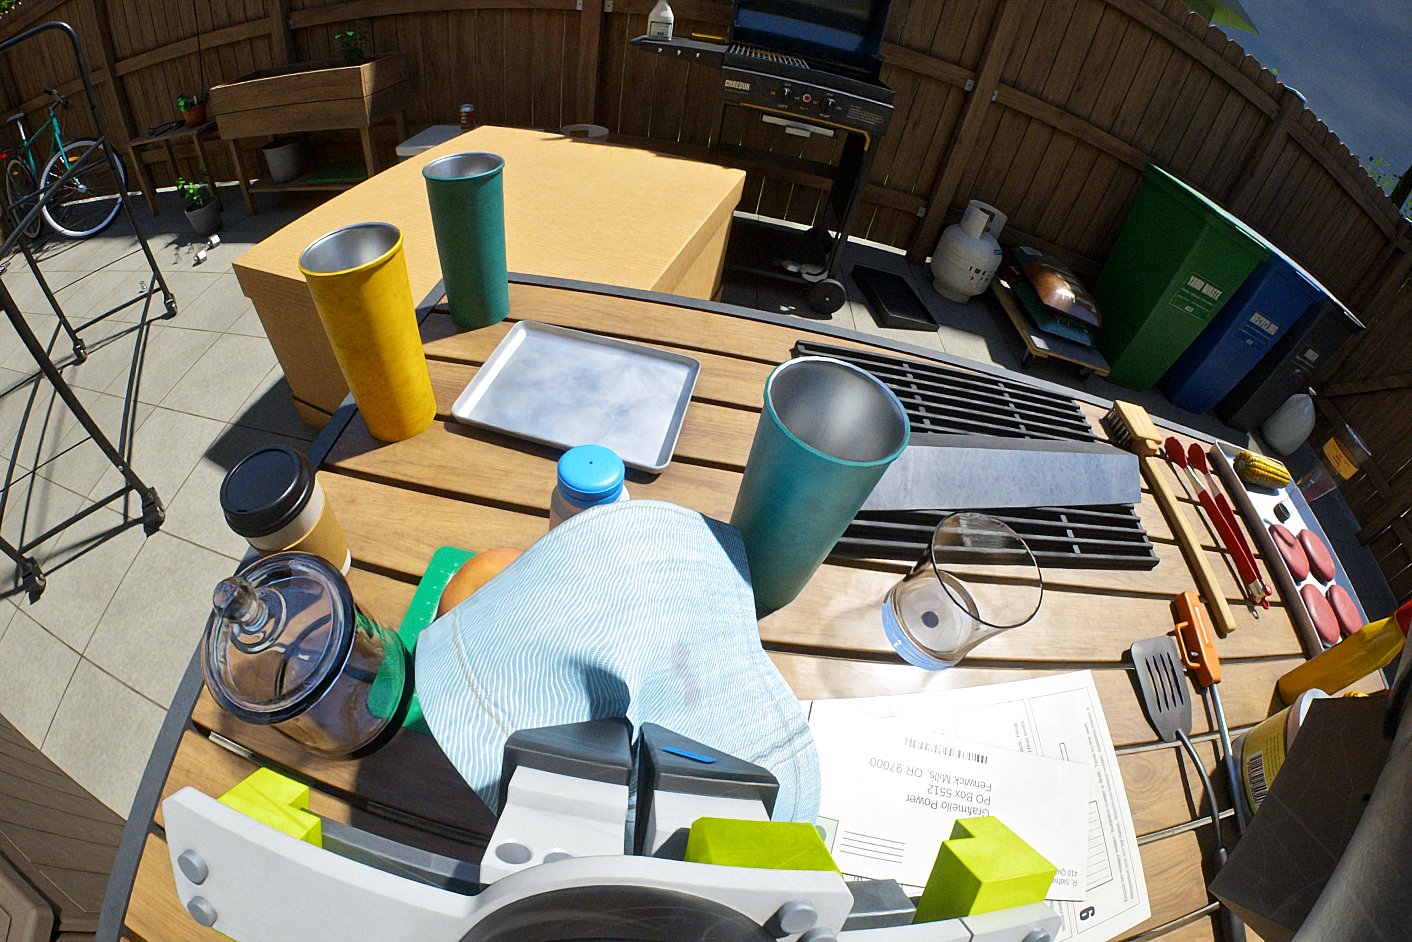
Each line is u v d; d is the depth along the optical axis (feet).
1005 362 6.648
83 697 2.114
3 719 1.615
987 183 7.139
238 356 4.615
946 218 7.604
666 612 0.593
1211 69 4.566
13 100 4.545
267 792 0.227
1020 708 1.090
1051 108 5.897
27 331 1.712
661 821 0.268
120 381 4.066
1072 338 6.369
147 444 3.648
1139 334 6.149
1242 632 1.314
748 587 0.898
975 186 7.220
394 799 0.797
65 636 2.310
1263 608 1.402
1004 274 7.337
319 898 0.167
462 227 1.424
